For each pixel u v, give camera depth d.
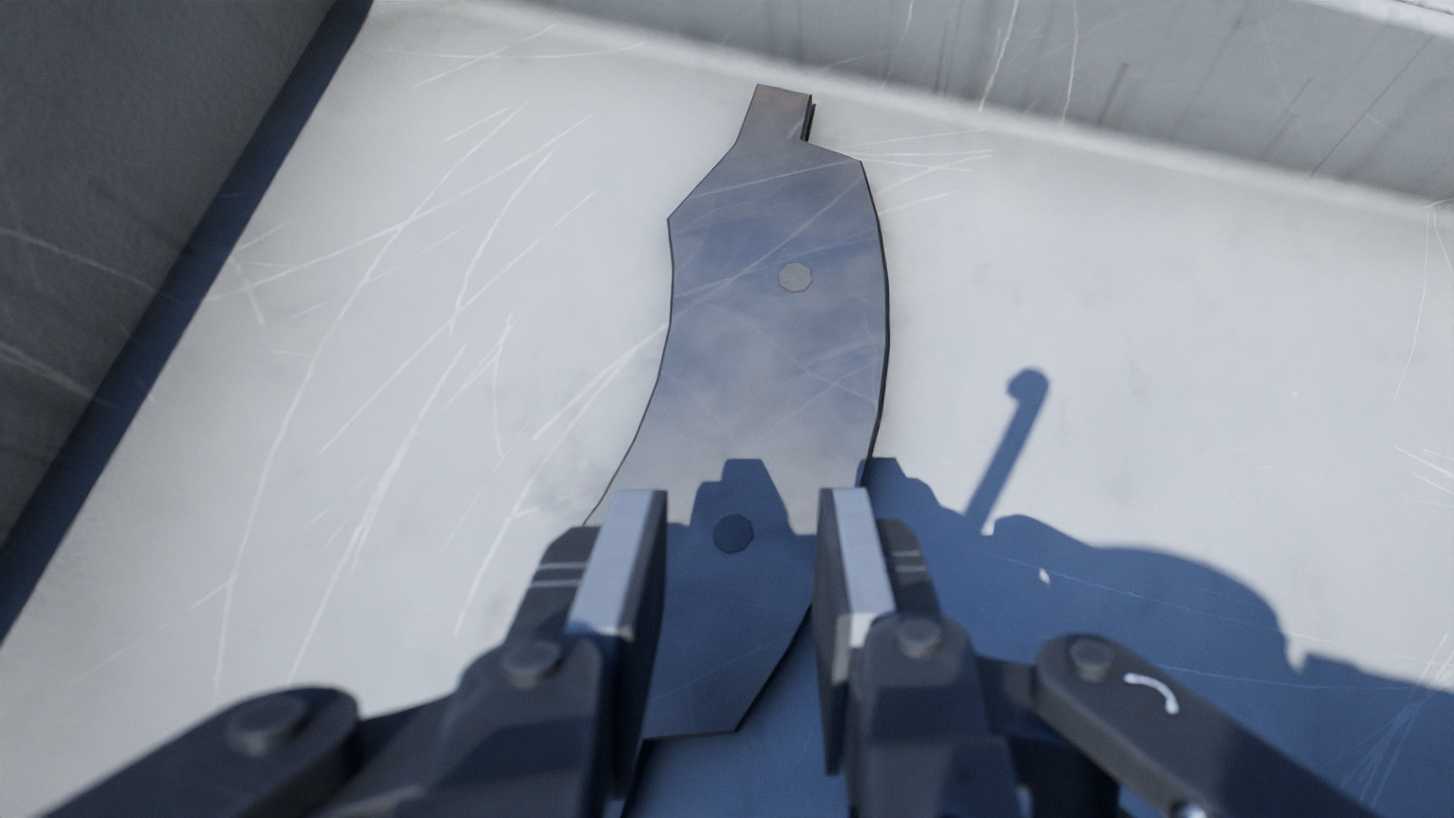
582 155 0.214
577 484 0.183
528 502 0.179
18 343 0.150
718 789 0.165
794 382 0.194
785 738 0.171
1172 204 0.246
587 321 0.197
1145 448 0.213
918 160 0.234
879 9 0.214
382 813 0.073
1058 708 0.091
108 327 0.166
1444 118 0.229
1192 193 0.249
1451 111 0.226
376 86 0.210
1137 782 0.083
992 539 0.196
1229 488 0.214
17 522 0.155
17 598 0.154
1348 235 0.255
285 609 0.163
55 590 0.157
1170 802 0.081
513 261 0.199
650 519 0.116
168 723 0.152
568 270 0.201
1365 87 0.222
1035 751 0.091
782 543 0.179
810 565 0.179
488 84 0.217
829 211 0.214
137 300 0.171
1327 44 0.210
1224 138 0.245
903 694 0.087
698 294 0.198
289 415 0.177
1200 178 0.252
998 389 0.212
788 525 0.181
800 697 0.175
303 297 0.187
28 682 0.151
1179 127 0.243
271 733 0.070
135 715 0.152
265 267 0.187
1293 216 0.253
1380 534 0.217
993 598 0.191
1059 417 0.212
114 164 0.161
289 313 0.185
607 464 0.186
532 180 0.209
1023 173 0.240
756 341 0.196
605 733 0.089
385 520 0.172
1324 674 0.199
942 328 0.215
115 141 0.161
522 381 0.189
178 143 0.174
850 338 0.201
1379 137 0.238
